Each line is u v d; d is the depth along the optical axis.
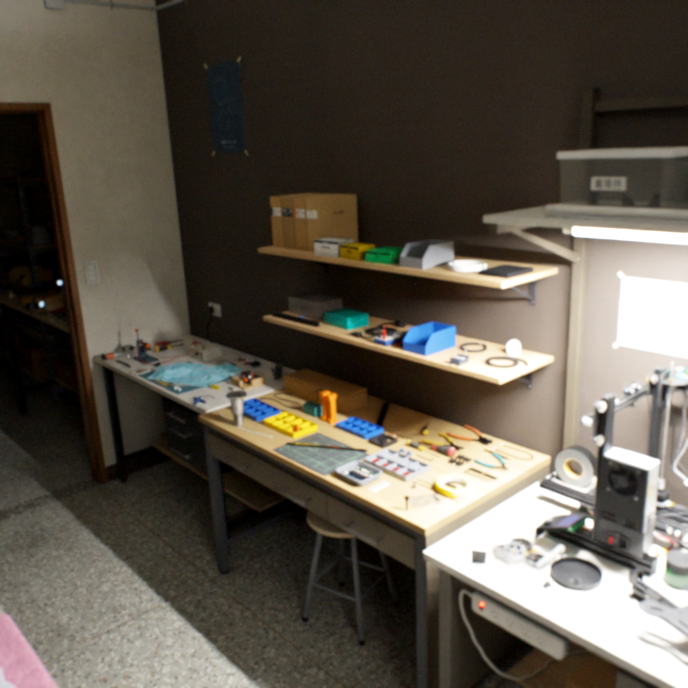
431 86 2.440
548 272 2.189
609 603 1.629
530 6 2.098
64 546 3.363
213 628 2.744
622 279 2.067
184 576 3.086
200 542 3.348
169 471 4.104
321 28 2.786
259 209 3.375
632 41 1.898
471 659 2.285
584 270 2.117
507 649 2.438
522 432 2.472
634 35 1.891
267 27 3.034
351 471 2.315
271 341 3.548
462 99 2.355
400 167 2.632
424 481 2.255
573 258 2.091
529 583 1.719
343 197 2.756
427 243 2.427
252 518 3.279
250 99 3.238
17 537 3.460
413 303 2.736
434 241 2.424
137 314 3.932
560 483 2.074
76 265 3.649
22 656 1.503
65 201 3.551
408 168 2.603
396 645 2.609
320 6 2.764
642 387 1.910
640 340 2.066
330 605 2.851
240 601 2.900
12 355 4.958
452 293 2.575
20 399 5.052
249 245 3.508
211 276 3.855
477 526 1.981
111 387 3.822
